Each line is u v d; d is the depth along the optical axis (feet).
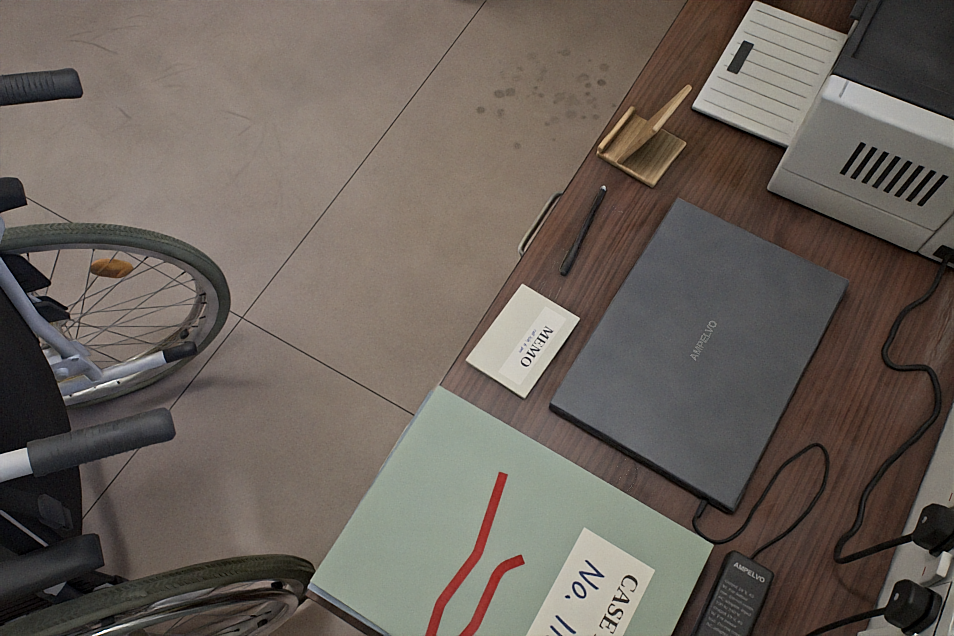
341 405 5.913
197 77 7.098
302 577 4.315
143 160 6.758
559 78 7.099
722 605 2.925
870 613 2.486
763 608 3.013
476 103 6.995
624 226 3.655
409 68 7.144
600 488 2.995
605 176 3.761
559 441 3.259
